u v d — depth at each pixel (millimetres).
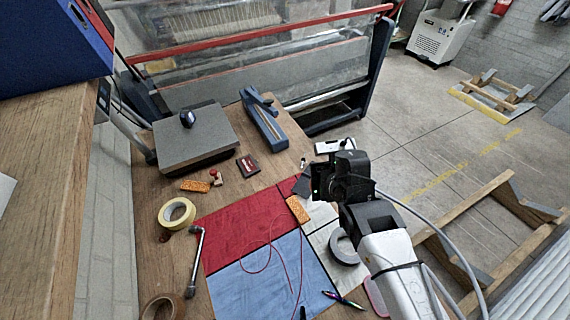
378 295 572
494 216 1657
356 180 327
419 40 3132
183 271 631
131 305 554
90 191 591
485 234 1567
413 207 1711
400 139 2207
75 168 213
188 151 812
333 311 567
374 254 255
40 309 134
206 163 876
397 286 226
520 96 2376
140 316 523
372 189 336
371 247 259
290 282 611
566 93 2299
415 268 239
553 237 1548
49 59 276
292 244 680
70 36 271
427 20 2922
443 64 3241
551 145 2143
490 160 2021
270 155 923
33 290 140
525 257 1360
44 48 267
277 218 737
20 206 180
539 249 1495
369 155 2068
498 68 2737
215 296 590
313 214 745
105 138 790
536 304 1043
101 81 650
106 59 319
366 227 277
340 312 566
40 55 269
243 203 774
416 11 3358
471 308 1190
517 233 1570
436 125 2344
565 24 2118
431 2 3118
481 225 1611
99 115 577
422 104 2591
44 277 145
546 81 2399
